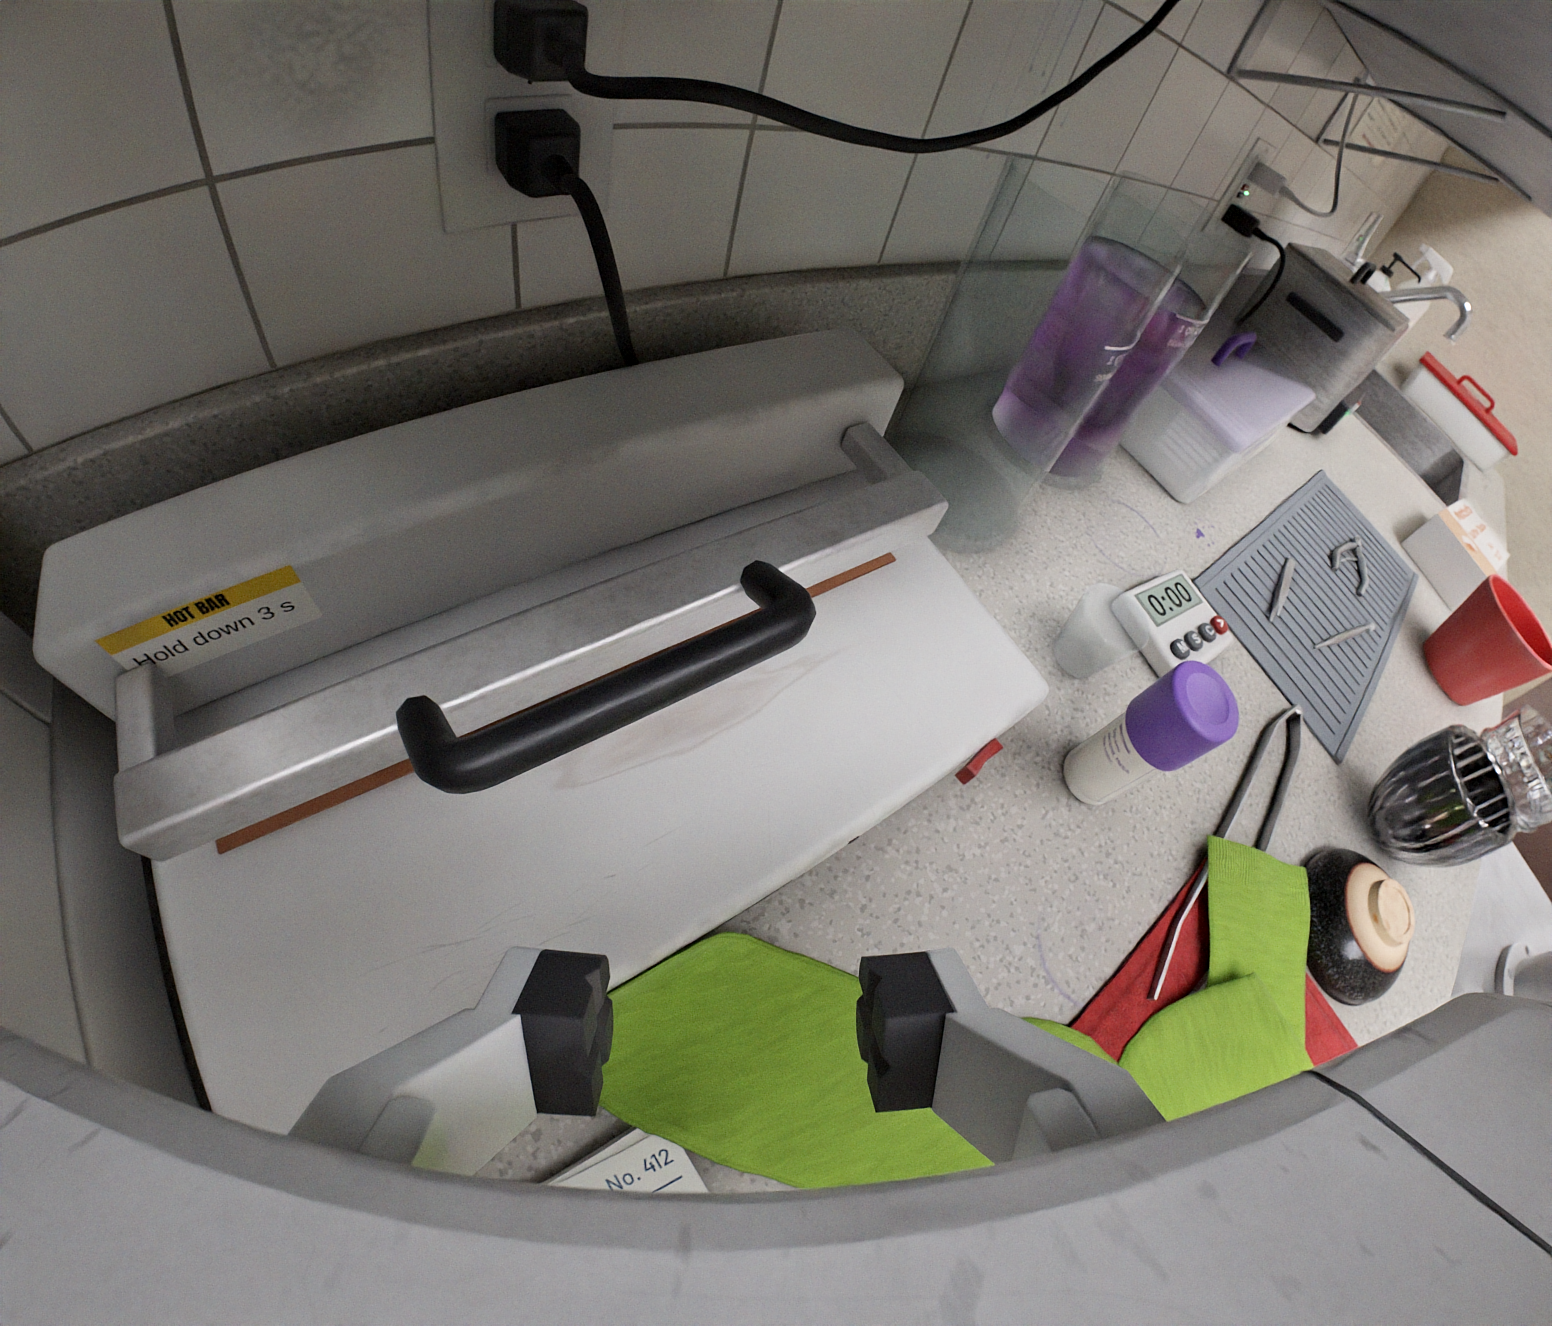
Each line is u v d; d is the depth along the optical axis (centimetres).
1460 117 34.8
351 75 14.3
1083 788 28.8
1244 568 45.3
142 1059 10.6
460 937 16.3
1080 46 29.9
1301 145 54.3
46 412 13.8
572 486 21.7
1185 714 22.7
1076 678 34.3
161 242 13.7
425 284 21.6
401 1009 14.5
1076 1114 5.2
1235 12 32.9
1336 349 59.3
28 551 14.9
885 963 8.3
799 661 25.7
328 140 15.4
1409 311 105.7
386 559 18.5
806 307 34.0
